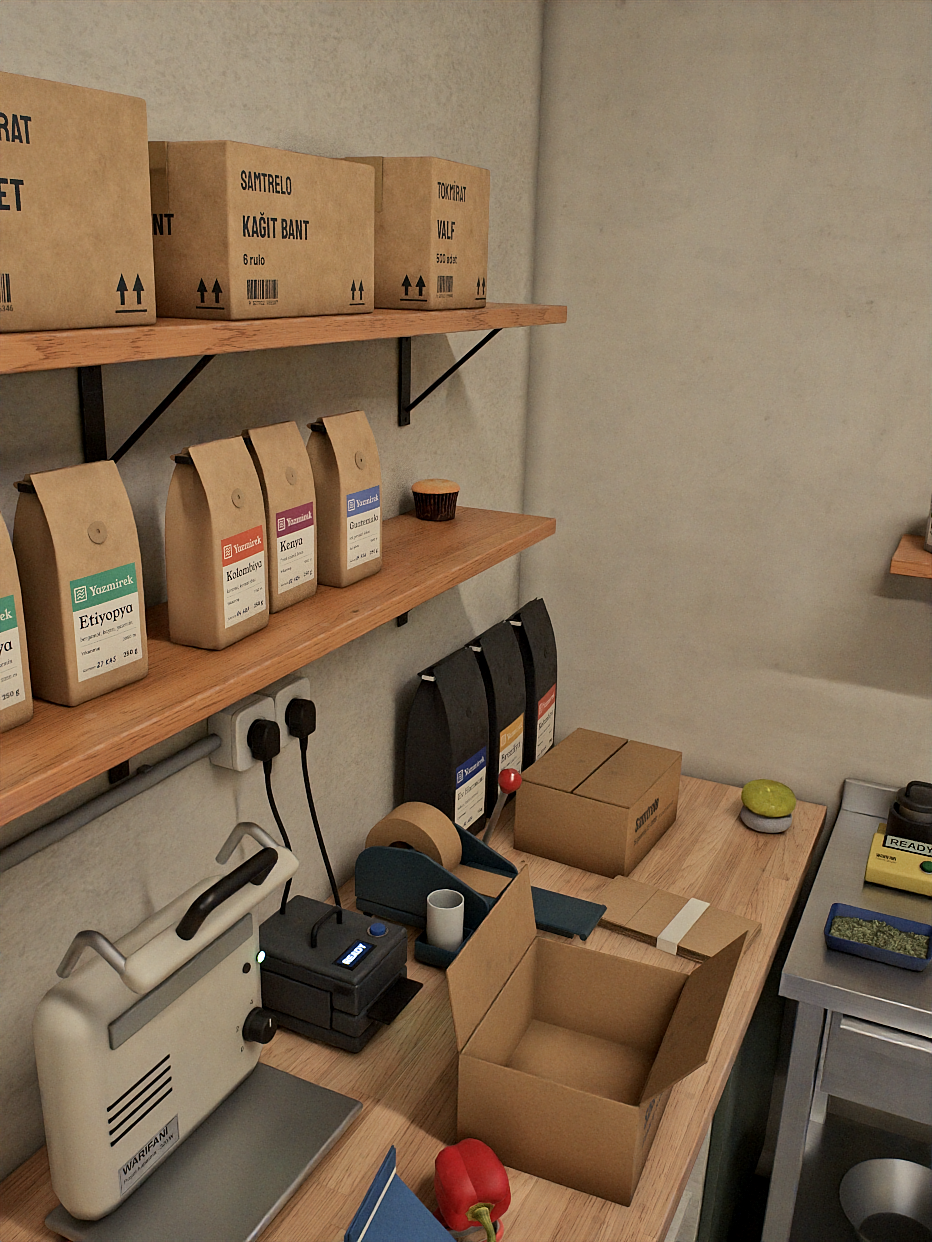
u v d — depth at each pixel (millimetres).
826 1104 2169
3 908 1114
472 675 1842
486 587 2089
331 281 1111
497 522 1693
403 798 1911
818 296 1847
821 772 2064
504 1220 1139
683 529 2058
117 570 973
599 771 1866
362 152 1481
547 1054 1380
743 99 1816
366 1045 1394
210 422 1288
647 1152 1219
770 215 1846
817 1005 1553
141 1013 1063
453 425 1857
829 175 1790
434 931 1540
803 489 1942
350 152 1455
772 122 1806
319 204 1069
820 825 1990
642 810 1807
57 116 770
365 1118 1273
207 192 953
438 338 1760
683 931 1622
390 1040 1405
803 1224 1945
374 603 1274
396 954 1421
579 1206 1159
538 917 1557
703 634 2095
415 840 1620
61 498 923
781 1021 2197
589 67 1910
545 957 1410
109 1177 1071
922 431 1831
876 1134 2158
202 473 1057
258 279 1002
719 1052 1398
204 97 1189
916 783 1845
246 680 1051
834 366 1865
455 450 1879
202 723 1366
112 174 823
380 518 1379
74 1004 1020
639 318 1989
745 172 1845
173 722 962
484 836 1688
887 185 1756
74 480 939
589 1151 1158
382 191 1279
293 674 1535
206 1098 1199
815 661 2014
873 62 1718
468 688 1823
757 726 2096
